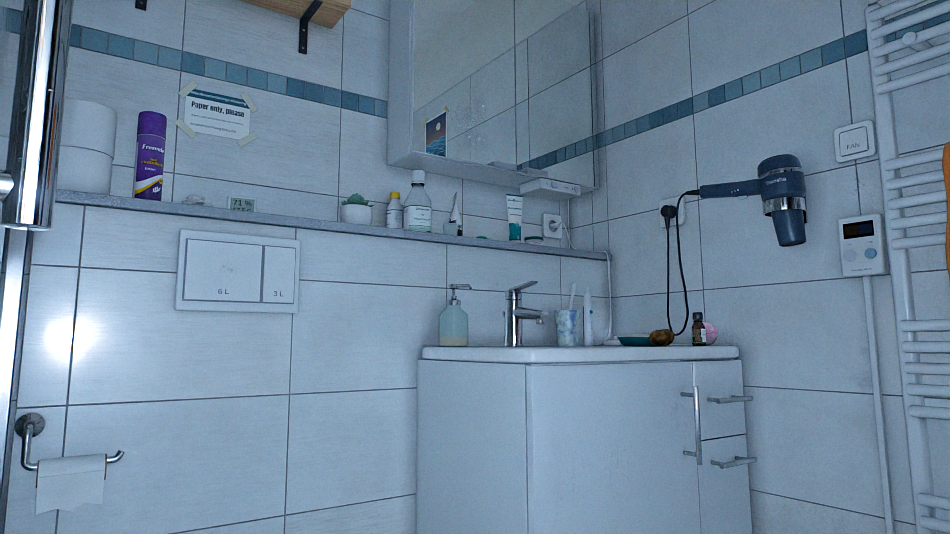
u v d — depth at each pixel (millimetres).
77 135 1154
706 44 1661
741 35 1574
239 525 1201
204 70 1440
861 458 1266
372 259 1435
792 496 1377
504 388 1174
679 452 1321
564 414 1145
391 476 1398
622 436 1226
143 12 1377
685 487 1319
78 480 986
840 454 1300
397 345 1446
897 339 1160
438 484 1348
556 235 2014
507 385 1167
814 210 1385
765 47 1515
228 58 1475
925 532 1098
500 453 1169
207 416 1191
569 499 1128
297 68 1574
